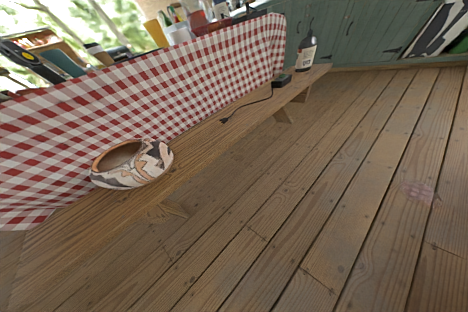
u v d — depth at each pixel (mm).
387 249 470
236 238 607
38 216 476
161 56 467
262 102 639
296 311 422
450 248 438
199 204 777
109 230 339
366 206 575
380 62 1309
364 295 413
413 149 703
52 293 629
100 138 475
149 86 498
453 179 568
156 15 2872
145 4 2791
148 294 541
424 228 485
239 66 728
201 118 741
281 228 593
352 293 421
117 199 410
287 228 587
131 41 35105
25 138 366
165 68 500
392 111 955
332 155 796
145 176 338
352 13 1155
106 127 473
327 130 952
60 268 299
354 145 809
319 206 619
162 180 422
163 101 561
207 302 484
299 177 746
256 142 1044
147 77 477
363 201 591
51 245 349
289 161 840
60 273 300
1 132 334
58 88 353
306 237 549
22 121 345
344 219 561
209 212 727
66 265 301
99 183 321
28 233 398
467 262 411
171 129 652
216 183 855
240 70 743
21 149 372
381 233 503
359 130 882
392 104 981
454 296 375
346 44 1334
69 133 417
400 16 1041
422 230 482
